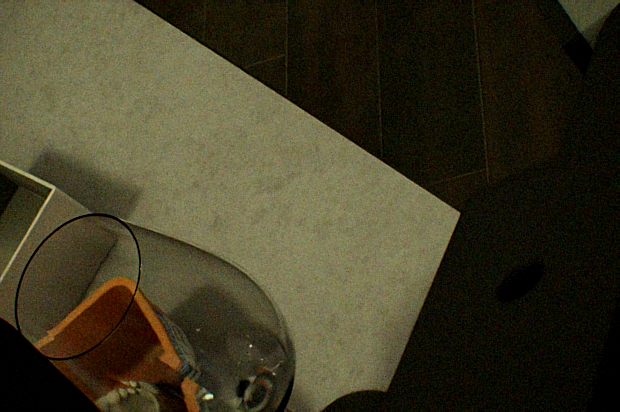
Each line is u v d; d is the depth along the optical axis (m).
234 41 2.049
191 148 0.793
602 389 0.050
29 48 0.914
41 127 0.870
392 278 0.682
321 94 1.913
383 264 0.689
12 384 0.135
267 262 0.727
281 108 0.771
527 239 0.061
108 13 0.887
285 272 0.718
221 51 2.054
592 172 0.062
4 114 0.896
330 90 1.908
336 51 1.935
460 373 0.057
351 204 0.716
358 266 0.696
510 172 1.696
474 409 0.054
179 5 2.150
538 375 0.053
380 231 0.699
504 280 0.060
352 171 0.725
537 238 0.061
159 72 0.836
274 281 0.719
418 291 0.671
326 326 0.689
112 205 0.805
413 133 1.800
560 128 1.687
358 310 0.684
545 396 0.051
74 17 0.903
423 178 1.760
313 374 0.680
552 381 0.052
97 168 0.826
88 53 0.879
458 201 1.716
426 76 1.832
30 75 0.900
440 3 1.877
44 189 0.778
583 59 0.091
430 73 1.831
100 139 0.836
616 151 0.062
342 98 1.890
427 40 1.859
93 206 0.813
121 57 0.861
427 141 1.783
